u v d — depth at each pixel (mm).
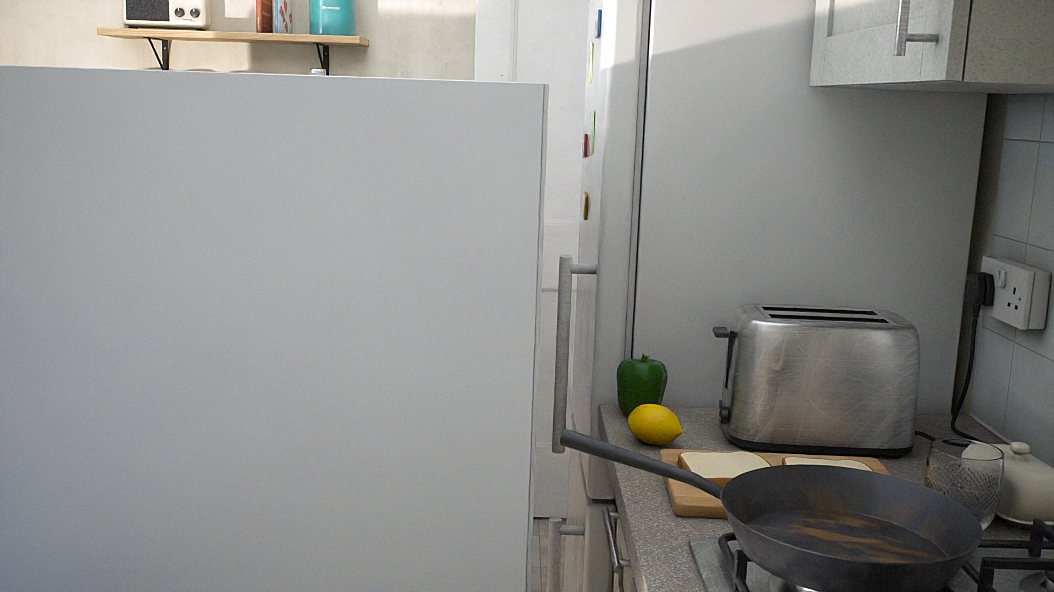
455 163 1155
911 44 1170
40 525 1236
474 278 1180
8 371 1200
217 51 3321
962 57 1070
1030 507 1228
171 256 1174
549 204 3257
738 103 1607
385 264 1176
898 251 1653
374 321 1189
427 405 1209
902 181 1631
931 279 1661
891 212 1641
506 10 3137
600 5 1782
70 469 1223
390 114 1144
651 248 1651
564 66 3175
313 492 1229
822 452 1460
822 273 1659
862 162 1625
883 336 1431
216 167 1155
